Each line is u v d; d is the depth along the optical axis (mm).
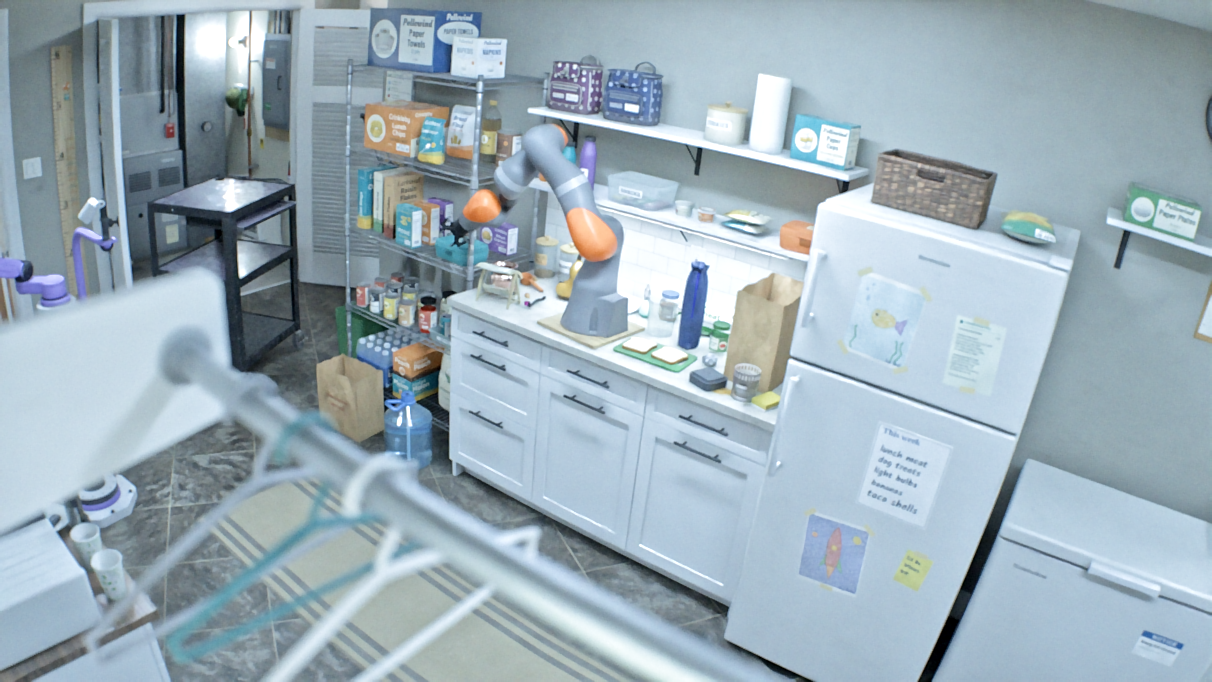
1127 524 2202
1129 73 2144
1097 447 2519
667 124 3192
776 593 2590
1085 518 2229
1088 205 2345
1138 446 2426
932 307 2042
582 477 3167
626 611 460
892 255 2069
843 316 2200
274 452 3638
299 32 5056
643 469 2961
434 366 3991
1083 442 2547
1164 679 1973
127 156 5479
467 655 2623
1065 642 2156
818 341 2266
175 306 699
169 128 5668
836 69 2728
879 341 2156
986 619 2304
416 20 3310
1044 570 2153
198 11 4378
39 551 1527
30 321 577
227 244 3743
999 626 2282
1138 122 2172
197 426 758
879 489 2271
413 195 3763
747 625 2700
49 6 3517
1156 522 2216
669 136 2927
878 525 2303
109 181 4014
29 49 3509
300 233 5572
